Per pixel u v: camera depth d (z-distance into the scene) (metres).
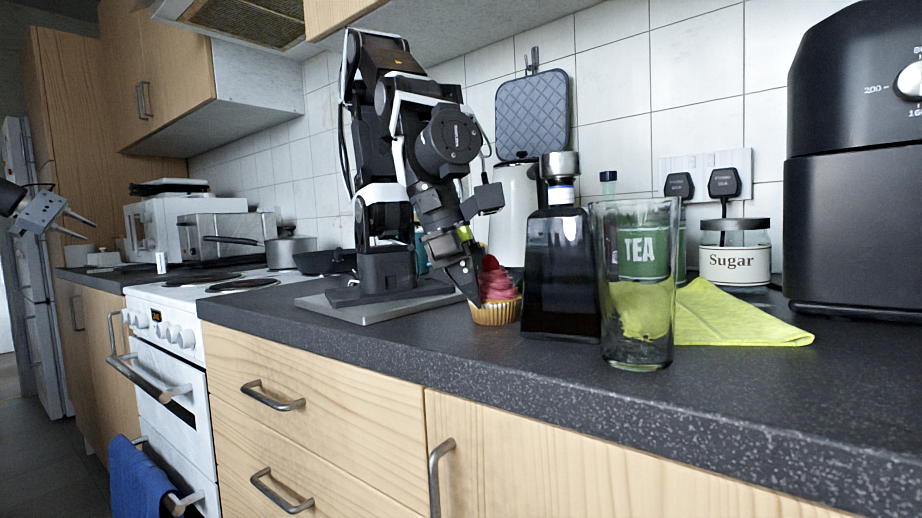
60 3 2.745
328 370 0.513
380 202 0.578
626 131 0.832
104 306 1.293
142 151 2.054
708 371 0.305
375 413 0.461
